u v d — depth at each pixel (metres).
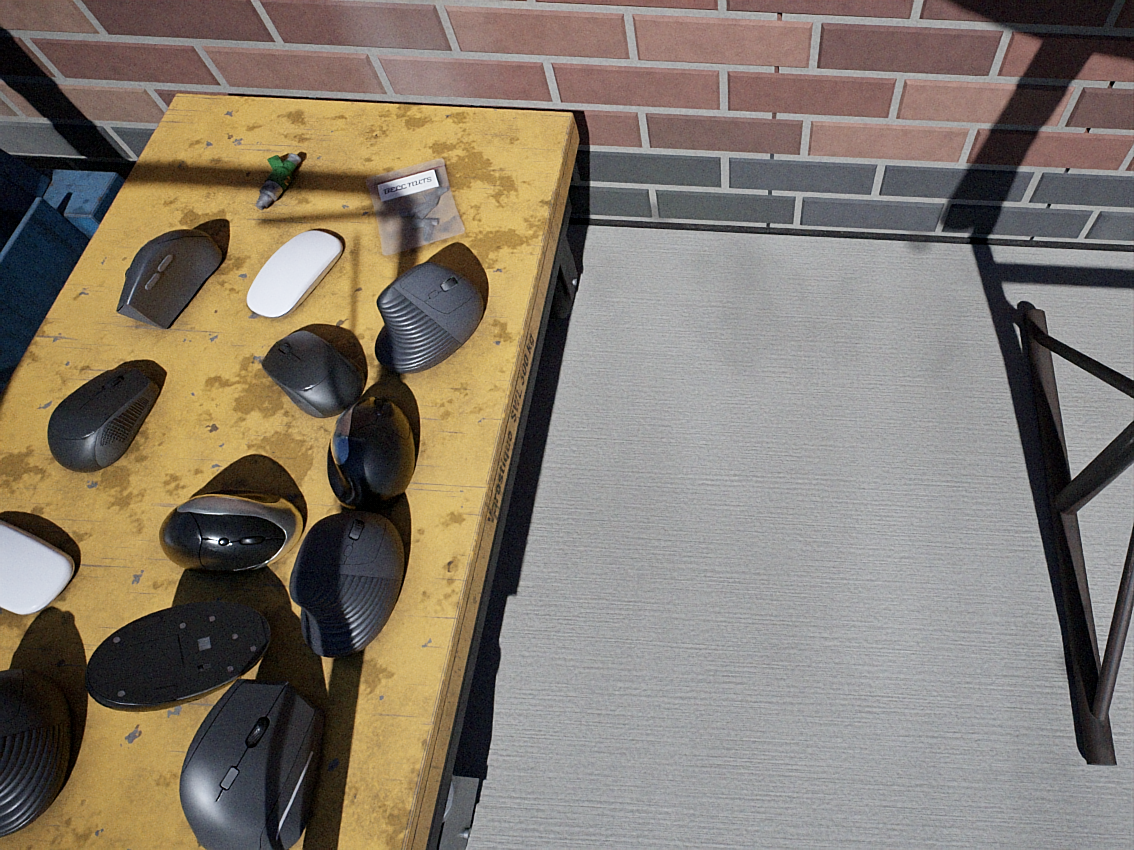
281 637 0.650
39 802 0.573
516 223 0.868
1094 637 0.920
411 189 0.873
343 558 0.619
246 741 0.563
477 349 0.788
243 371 0.772
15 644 0.645
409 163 0.910
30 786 0.570
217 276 0.828
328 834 0.581
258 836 0.557
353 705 0.625
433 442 0.738
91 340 0.788
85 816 0.585
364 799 0.593
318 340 0.755
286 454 0.730
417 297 0.737
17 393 0.758
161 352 0.782
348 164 0.908
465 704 0.772
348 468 0.674
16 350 0.964
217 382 0.766
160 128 0.932
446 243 0.853
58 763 0.587
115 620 0.655
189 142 0.921
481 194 0.888
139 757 0.605
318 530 0.617
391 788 0.597
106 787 0.595
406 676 0.636
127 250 0.843
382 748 0.610
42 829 0.581
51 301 1.008
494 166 0.909
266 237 0.854
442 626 0.656
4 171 0.995
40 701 0.595
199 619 0.610
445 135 0.932
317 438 0.738
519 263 0.841
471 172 0.904
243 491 0.691
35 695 0.595
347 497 0.687
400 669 0.639
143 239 0.851
